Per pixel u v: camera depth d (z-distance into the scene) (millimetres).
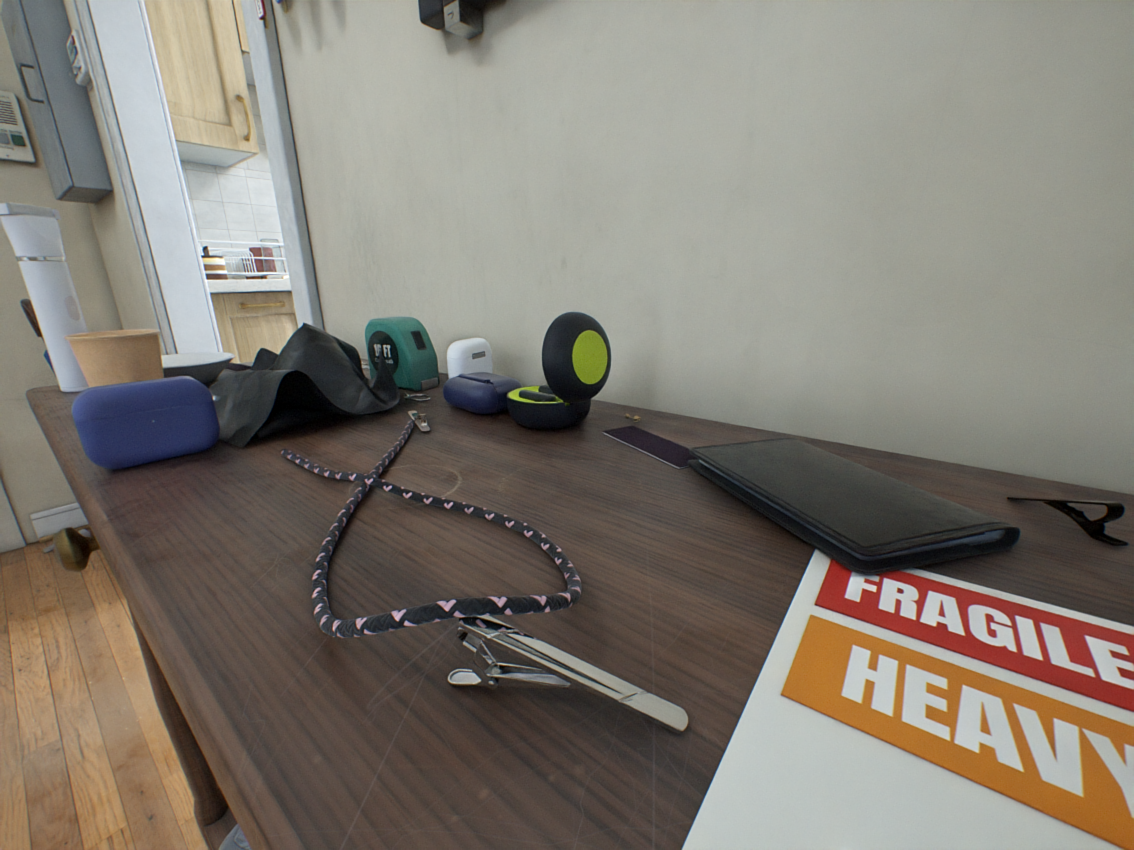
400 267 585
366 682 125
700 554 180
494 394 363
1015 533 180
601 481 247
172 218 1335
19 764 959
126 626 1344
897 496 198
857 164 274
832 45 269
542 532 198
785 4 278
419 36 472
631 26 338
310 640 140
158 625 149
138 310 1605
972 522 177
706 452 251
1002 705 113
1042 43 220
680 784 99
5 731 1031
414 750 107
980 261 251
